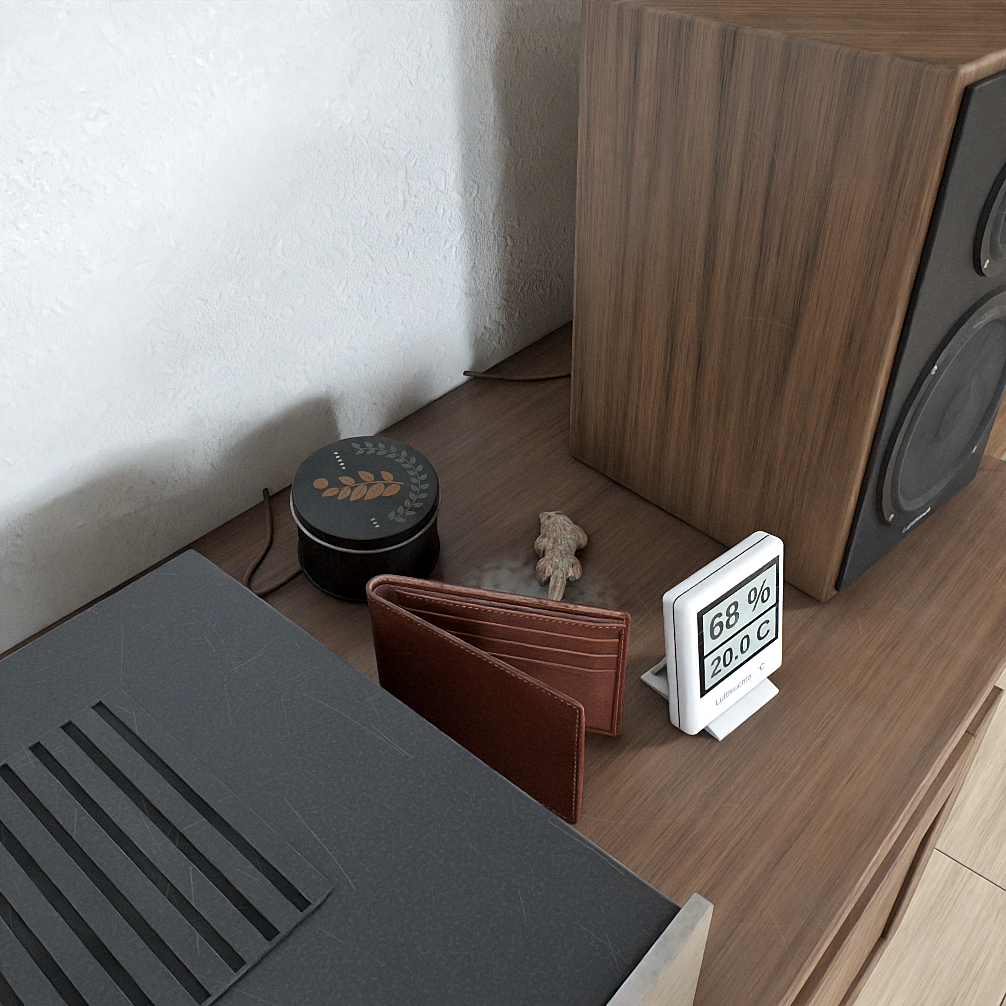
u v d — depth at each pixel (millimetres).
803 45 391
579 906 293
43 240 436
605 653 421
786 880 396
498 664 386
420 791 326
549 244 719
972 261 430
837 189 407
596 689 434
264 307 544
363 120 543
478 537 567
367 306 604
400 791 326
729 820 418
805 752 445
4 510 474
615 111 476
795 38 393
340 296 583
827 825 415
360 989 275
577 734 379
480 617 424
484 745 426
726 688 450
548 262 727
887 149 383
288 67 494
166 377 514
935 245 395
